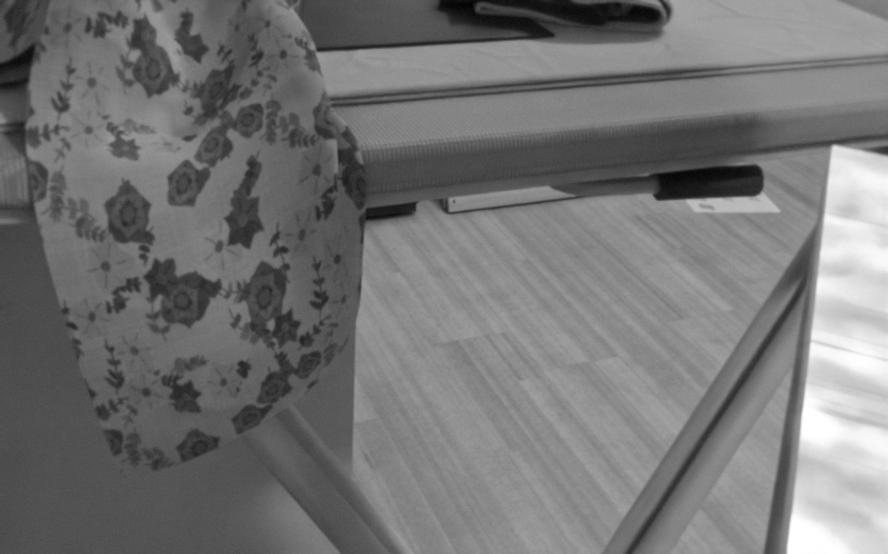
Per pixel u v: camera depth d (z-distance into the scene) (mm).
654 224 2941
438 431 2071
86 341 462
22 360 902
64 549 968
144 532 995
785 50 639
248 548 1045
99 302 456
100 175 445
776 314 868
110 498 971
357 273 489
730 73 608
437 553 1784
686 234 2901
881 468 308
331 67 558
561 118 528
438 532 1828
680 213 3015
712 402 874
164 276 453
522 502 1910
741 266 2761
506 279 2613
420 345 2330
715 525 1893
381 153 481
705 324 2494
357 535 704
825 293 397
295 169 460
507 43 617
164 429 481
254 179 455
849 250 430
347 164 472
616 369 2303
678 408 2194
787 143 573
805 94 587
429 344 2336
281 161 459
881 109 592
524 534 1839
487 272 2637
